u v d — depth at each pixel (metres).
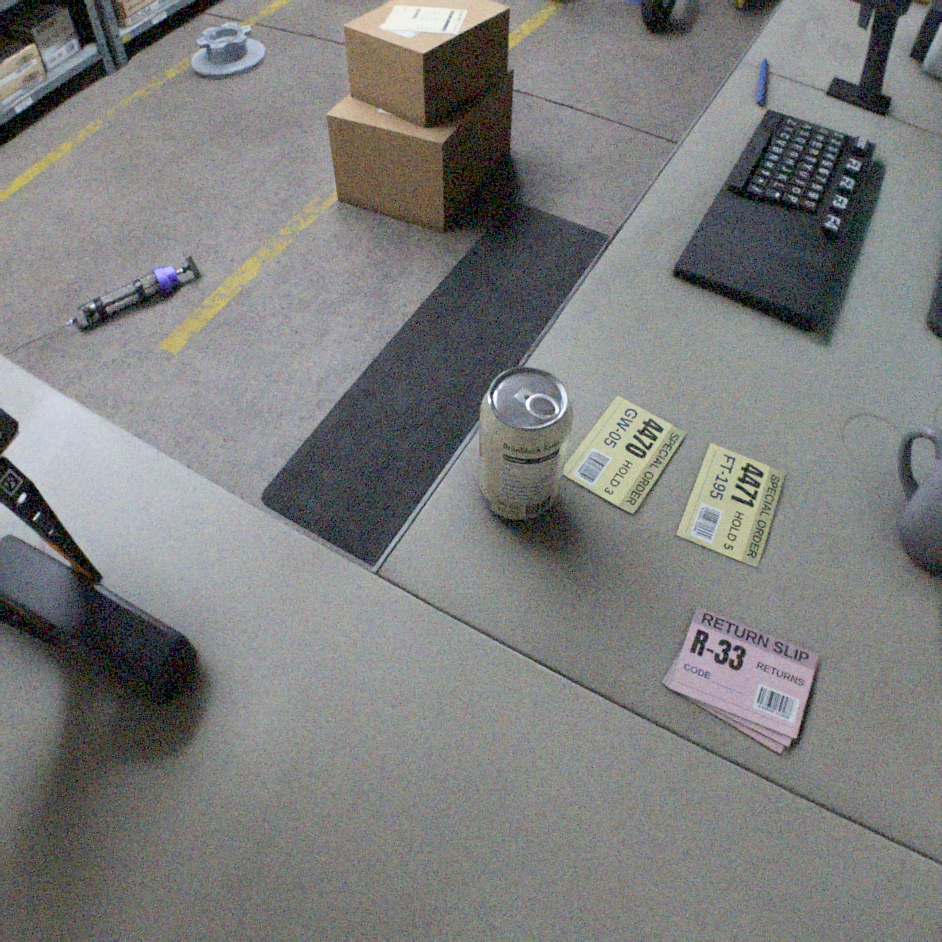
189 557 0.553
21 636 0.515
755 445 0.675
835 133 0.920
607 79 2.722
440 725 0.488
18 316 2.058
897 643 0.570
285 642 0.518
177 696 0.495
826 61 1.078
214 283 2.110
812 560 0.612
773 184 0.851
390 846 0.446
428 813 0.457
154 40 2.965
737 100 0.997
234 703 0.494
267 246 2.193
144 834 0.444
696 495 0.645
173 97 2.685
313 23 2.992
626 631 0.581
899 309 0.775
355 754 0.477
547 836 0.449
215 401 1.879
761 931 0.413
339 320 2.025
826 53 1.094
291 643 0.518
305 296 2.076
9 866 0.428
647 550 0.619
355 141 2.088
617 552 0.618
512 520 0.634
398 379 1.904
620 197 2.318
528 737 0.483
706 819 0.452
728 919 0.418
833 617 0.584
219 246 2.197
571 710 0.493
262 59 2.808
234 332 2.006
